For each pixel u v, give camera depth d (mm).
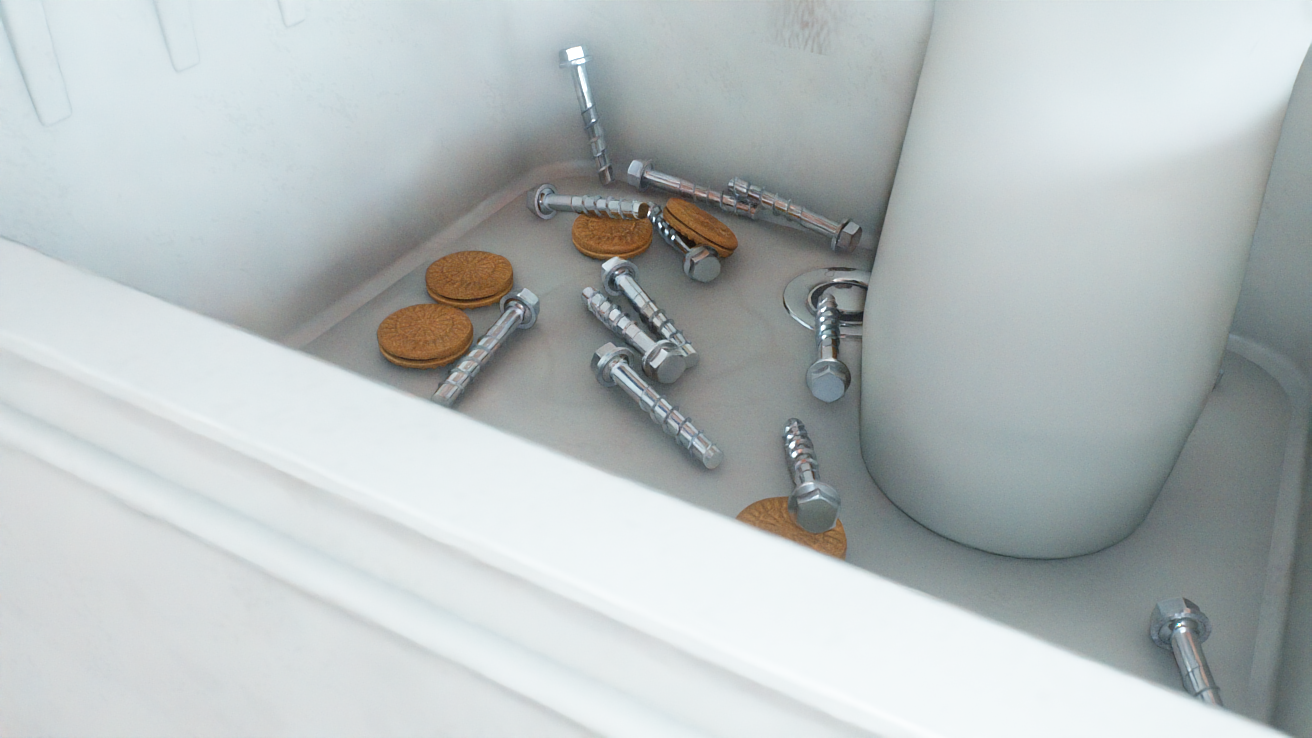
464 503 158
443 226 643
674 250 640
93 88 438
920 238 407
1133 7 322
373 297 593
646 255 634
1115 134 349
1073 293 377
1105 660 411
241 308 526
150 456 203
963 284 395
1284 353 562
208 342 187
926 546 456
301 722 245
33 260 206
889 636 140
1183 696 183
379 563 184
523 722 192
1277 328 563
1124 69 335
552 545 151
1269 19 321
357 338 562
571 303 593
